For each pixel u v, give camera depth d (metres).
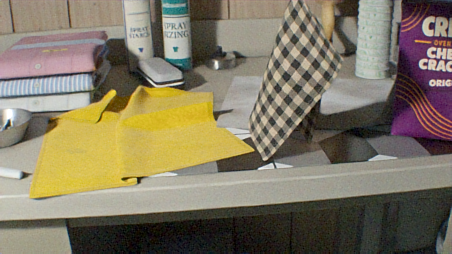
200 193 0.639
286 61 0.625
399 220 1.544
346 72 1.113
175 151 0.723
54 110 0.888
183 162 0.688
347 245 1.475
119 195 0.627
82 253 0.748
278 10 1.244
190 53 1.139
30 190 0.620
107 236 0.983
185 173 0.659
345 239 1.465
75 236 0.713
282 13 1.248
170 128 0.806
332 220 1.511
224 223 1.468
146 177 0.656
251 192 0.647
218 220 1.462
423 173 0.669
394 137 0.756
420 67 0.703
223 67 1.149
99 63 0.951
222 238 1.301
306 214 1.490
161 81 0.963
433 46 0.685
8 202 0.613
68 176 0.652
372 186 0.667
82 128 0.815
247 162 0.687
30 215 0.624
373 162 0.682
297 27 0.605
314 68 0.608
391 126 0.768
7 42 1.167
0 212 0.617
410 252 1.555
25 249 0.683
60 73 0.868
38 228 0.672
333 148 0.723
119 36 1.199
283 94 0.638
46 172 0.664
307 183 0.652
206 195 0.641
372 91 0.971
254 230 1.490
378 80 1.041
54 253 0.691
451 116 0.713
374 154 0.700
